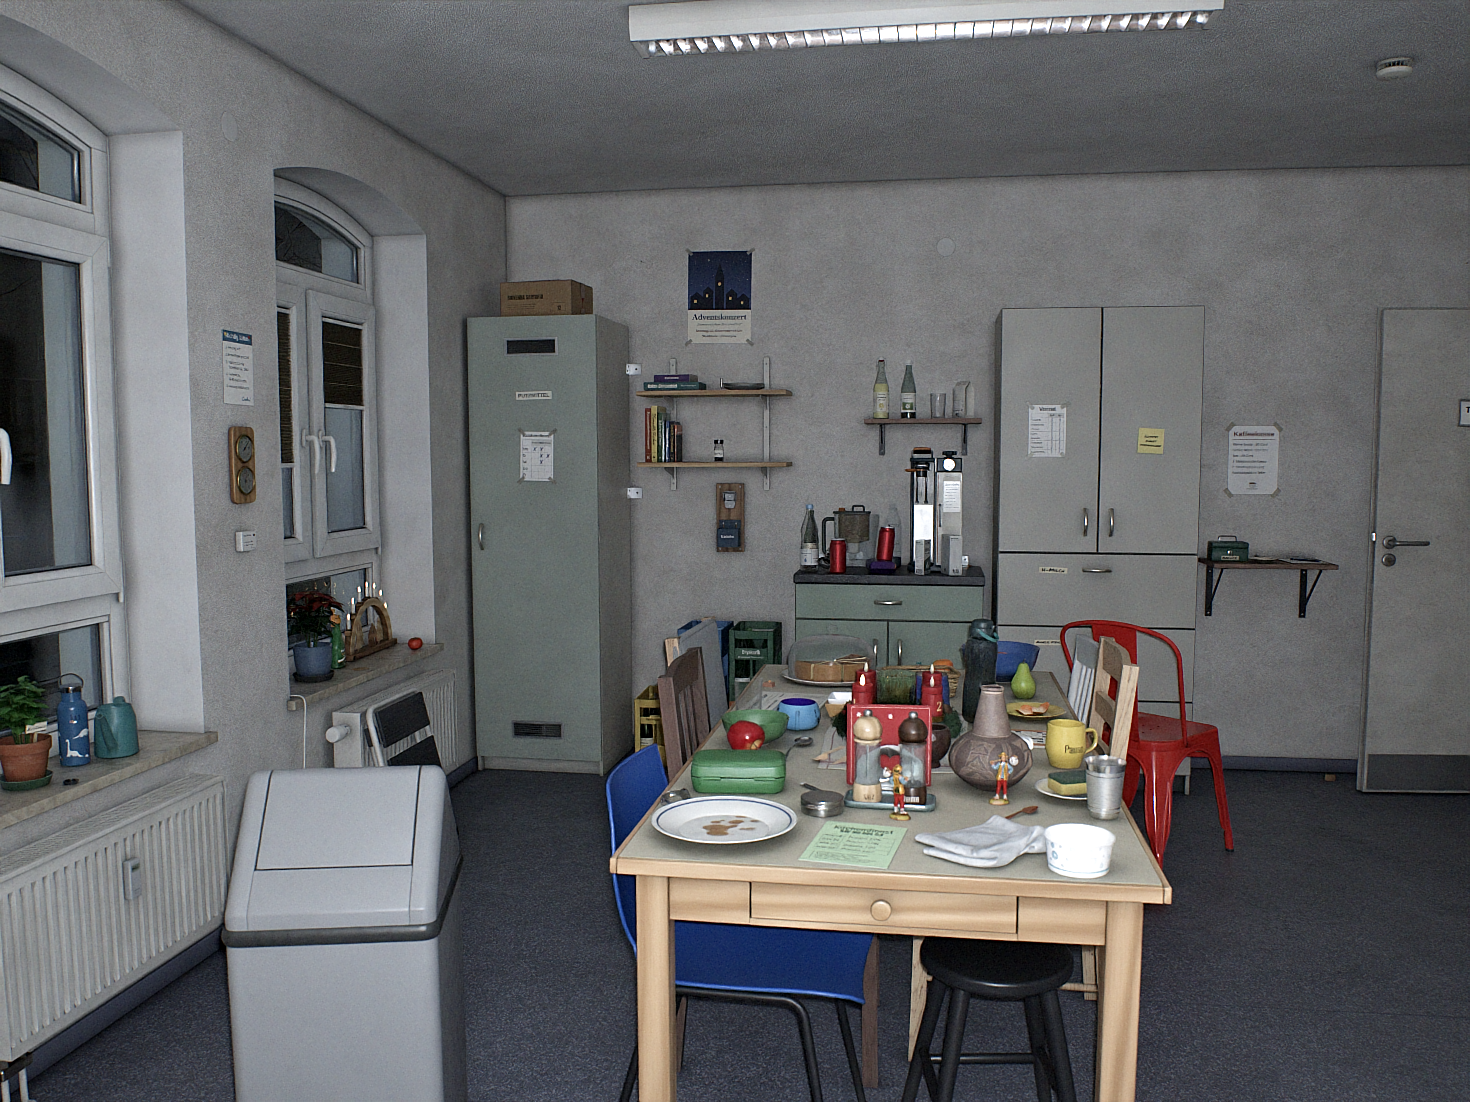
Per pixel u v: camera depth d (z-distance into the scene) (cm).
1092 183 499.3
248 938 187.4
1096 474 465.7
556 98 391.8
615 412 516.9
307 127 368.1
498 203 533.9
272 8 307.8
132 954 271.8
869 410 523.7
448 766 454.7
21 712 262.0
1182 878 378.7
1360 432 489.7
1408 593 461.4
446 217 476.7
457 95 387.2
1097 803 209.0
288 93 356.5
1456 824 429.1
